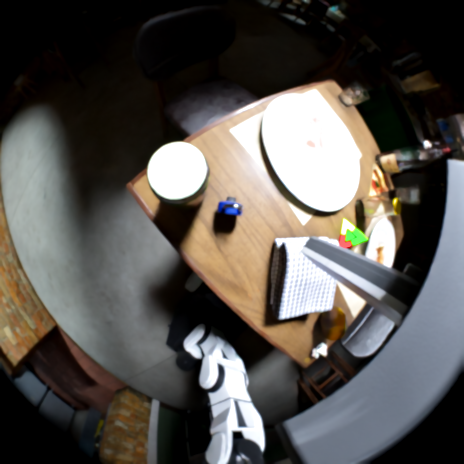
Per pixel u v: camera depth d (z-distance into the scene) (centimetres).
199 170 15.9
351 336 56.5
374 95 53.4
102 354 90.7
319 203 33.5
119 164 87.3
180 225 29.1
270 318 35.2
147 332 100.3
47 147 64.4
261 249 33.0
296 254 27.2
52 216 75.0
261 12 86.8
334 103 35.1
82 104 69.1
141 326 99.0
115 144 84.6
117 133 83.8
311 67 112.3
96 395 85.3
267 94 104.8
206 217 30.0
